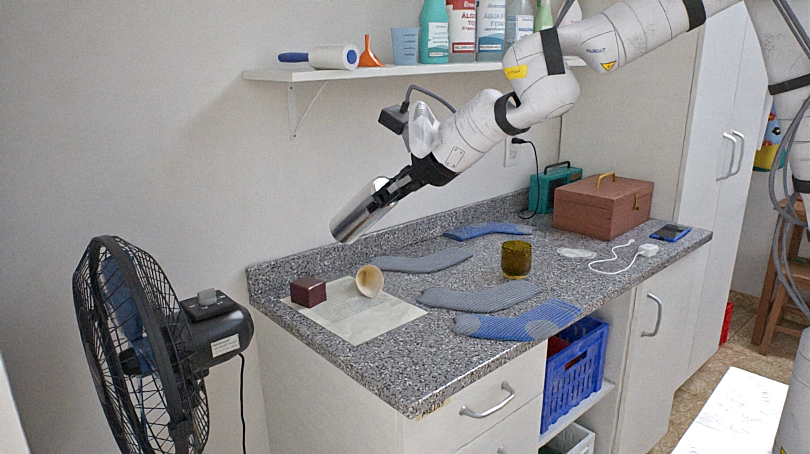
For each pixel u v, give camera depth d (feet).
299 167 4.474
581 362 4.874
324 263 4.745
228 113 3.970
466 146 2.366
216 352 3.107
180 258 3.981
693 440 2.646
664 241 5.379
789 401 2.415
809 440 2.330
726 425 2.743
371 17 4.600
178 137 3.772
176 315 3.093
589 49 2.071
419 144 2.320
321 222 4.748
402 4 4.783
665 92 5.745
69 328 3.579
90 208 3.501
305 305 4.127
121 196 3.611
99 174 3.490
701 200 6.291
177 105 3.717
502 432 3.890
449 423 3.426
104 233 3.593
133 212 3.686
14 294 3.320
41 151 3.245
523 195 6.478
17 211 3.232
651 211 6.155
